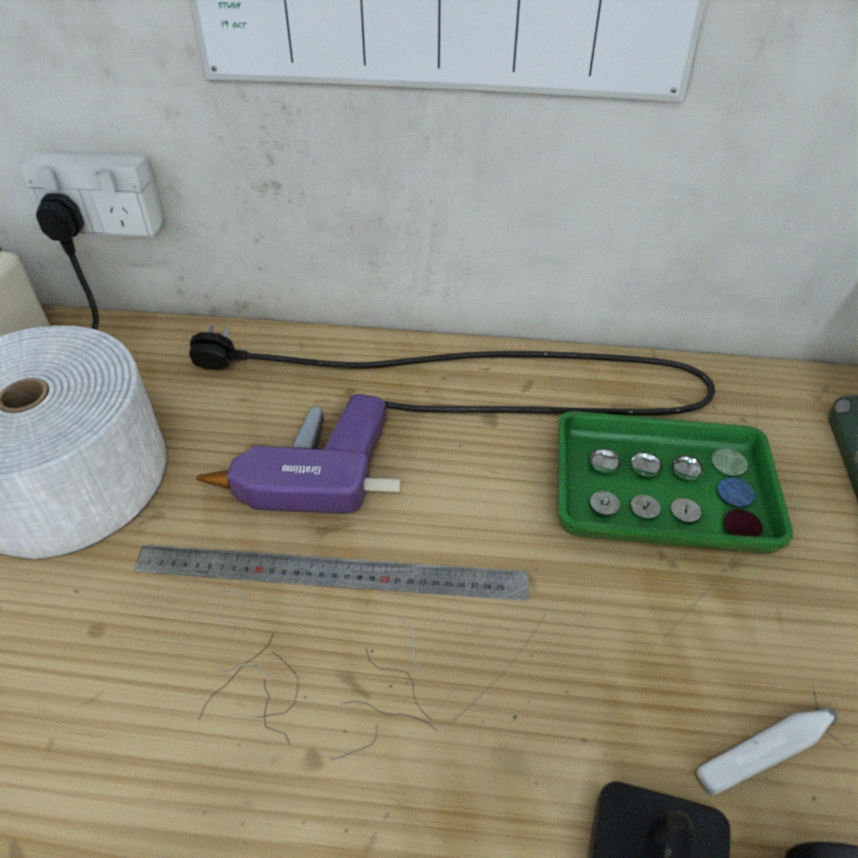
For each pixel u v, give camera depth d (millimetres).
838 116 588
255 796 465
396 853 442
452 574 580
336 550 597
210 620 552
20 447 538
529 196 673
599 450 663
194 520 617
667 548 598
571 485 640
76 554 592
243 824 453
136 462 597
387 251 732
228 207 716
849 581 576
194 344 731
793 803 461
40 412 566
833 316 725
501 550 597
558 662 529
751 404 716
